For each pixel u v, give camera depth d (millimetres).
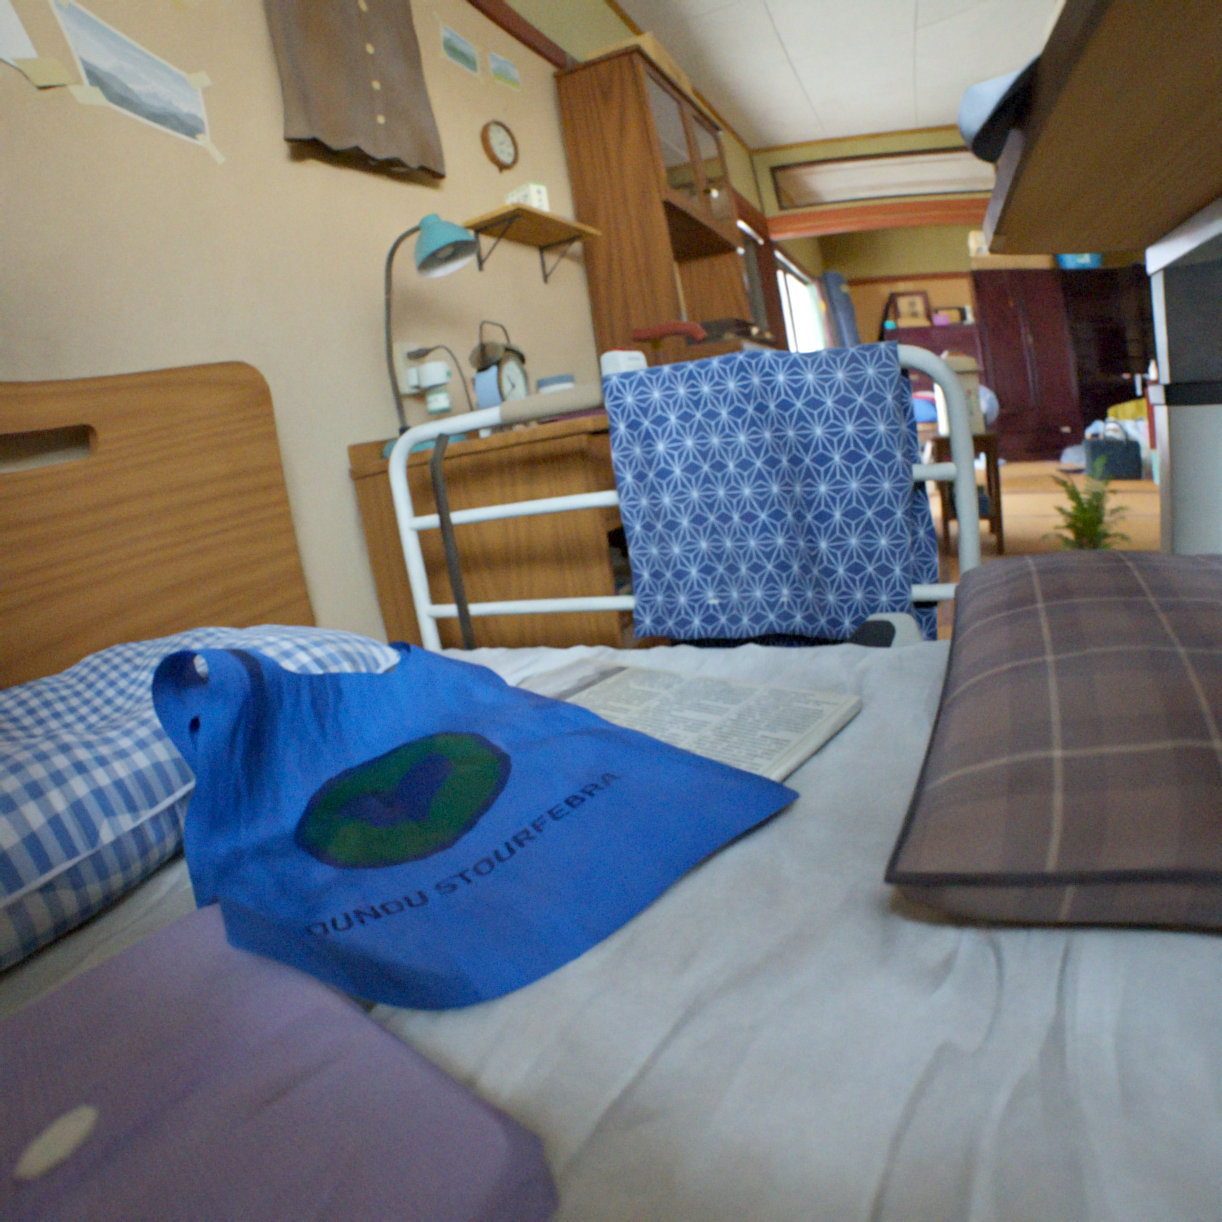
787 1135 174
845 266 6192
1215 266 445
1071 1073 165
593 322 1861
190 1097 149
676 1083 202
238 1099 149
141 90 670
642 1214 155
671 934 283
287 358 950
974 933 243
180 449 726
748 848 336
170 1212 121
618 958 275
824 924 273
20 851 265
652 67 1577
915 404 4227
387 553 1054
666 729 463
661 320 1727
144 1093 148
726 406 658
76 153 614
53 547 574
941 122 3208
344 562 1081
